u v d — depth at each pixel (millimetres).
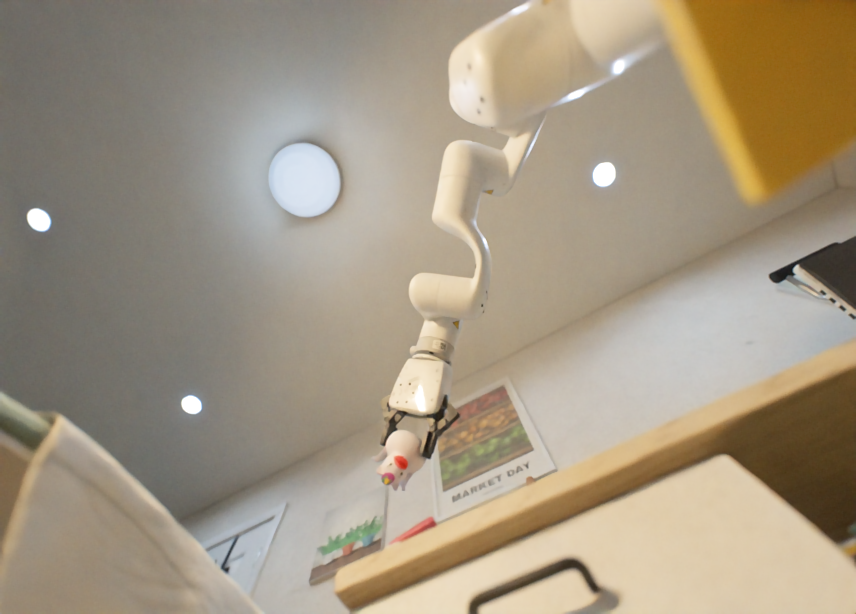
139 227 1792
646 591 276
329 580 1291
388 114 1655
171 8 1539
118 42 1573
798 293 1295
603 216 1783
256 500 2032
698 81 149
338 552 1356
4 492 312
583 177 1732
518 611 308
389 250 1828
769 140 148
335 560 1330
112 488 327
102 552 298
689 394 1187
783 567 249
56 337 1953
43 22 1551
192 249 1823
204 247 1821
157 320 1928
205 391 2046
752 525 277
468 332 1951
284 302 1902
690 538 290
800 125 146
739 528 280
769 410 341
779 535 264
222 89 1624
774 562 253
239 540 1788
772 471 360
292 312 1917
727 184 1742
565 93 375
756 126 146
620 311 1796
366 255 1835
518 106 368
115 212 1772
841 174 1702
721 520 290
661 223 1793
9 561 247
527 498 383
